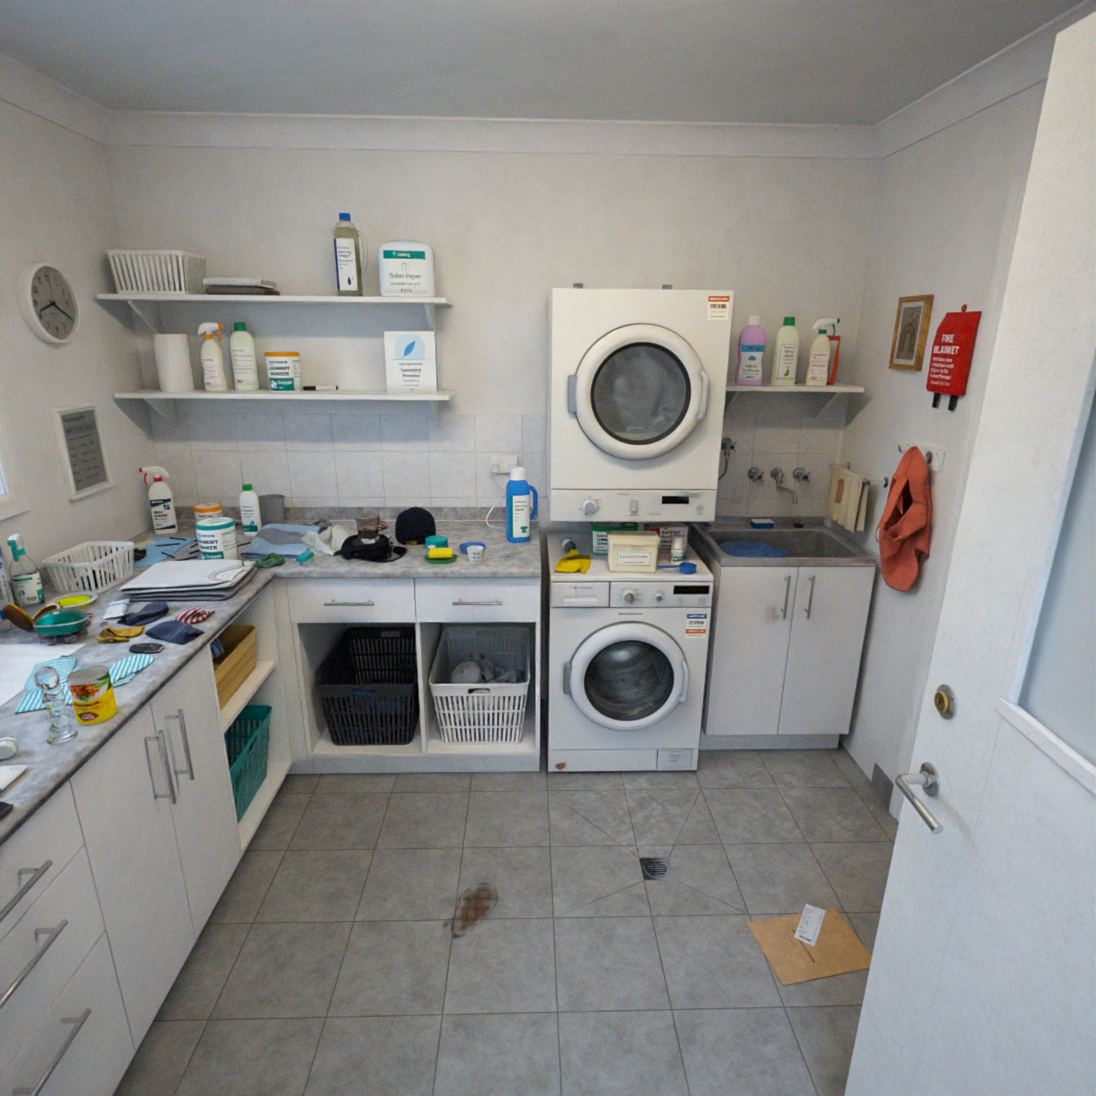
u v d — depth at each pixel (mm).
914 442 2395
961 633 1008
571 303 2237
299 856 2295
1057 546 842
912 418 2416
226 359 2771
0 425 2010
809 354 2676
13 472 2059
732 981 1867
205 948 1951
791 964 1915
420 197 2612
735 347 2818
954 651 1025
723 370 2318
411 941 1980
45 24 1736
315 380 2807
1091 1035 761
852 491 2684
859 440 2801
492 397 2850
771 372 2695
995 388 937
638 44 1822
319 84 2142
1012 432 901
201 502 2944
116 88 2196
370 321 2743
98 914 1416
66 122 2304
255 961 1913
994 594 935
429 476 2940
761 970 1900
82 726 1421
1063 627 831
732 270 2727
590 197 2630
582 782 2686
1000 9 1607
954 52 1853
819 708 2780
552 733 2668
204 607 2033
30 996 1222
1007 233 1914
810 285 2753
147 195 2582
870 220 2686
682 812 2523
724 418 2891
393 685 2575
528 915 2072
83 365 2410
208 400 2818
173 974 1716
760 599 2624
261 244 2645
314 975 1873
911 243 2422
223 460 2892
